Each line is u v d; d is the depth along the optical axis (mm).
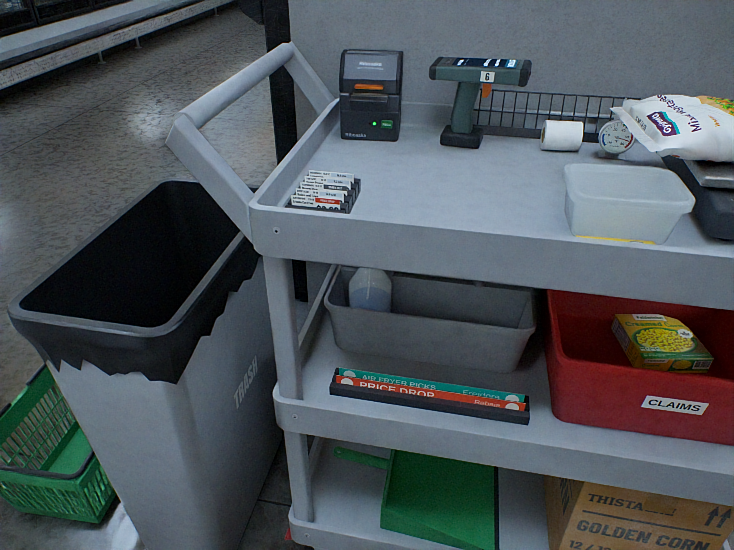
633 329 1086
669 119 772
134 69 4980
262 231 736
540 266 681
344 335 1063
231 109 4051
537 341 1121
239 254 1004
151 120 3846
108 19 5282
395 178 905
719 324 1093
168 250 1263
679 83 1005
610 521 978
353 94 997
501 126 1060
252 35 6221
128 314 1132
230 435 1147
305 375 1039
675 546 981
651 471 840
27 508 1375
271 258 775
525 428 937
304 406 918
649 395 861
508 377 1037
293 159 868
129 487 1098
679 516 935
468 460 911
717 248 727
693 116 764
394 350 1061
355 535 1112
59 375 916
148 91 4419
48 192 2905
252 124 3785
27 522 1374
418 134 1073
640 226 775
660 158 978
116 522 1375
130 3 5682
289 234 730
